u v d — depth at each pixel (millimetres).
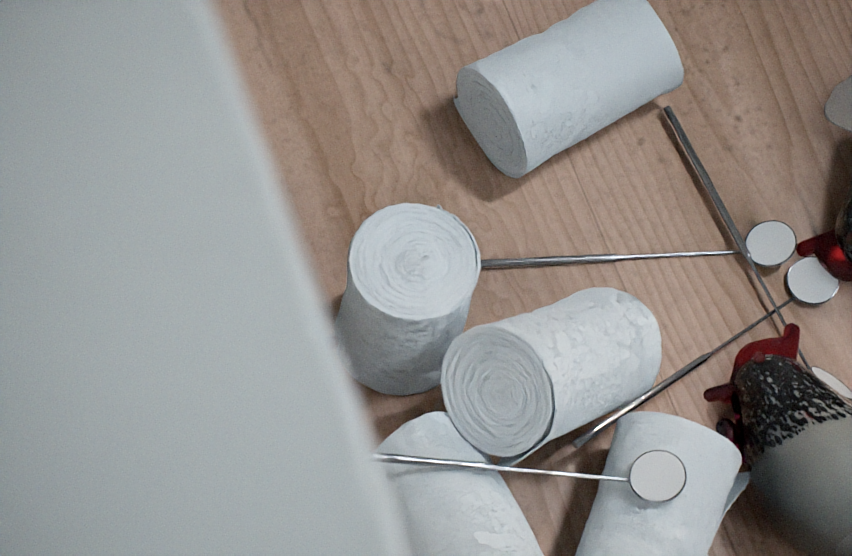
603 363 1101
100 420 201
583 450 1162
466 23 1253
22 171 210
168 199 210
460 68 1241
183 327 205
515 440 1082
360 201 1205
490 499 1073
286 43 1238
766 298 1204
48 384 202
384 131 1223
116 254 208
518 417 1079
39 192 209
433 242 1091
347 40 1242
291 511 200
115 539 197
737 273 1208
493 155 1213
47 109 213
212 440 202
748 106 1248
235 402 203
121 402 202
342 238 1196
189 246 209
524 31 1254
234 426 202
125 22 217
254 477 201
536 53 1179
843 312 1205
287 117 1221
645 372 1136
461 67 1242
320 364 205
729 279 1206
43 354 203
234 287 207
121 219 209
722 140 1238
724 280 1206
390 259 1087
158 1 218
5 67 214
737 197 1226
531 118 1167
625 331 1123
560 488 1153
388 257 1087
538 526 1145
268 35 1239
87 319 205
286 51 1236
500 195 1214
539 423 1072
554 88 1172
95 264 207
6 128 212
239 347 205
